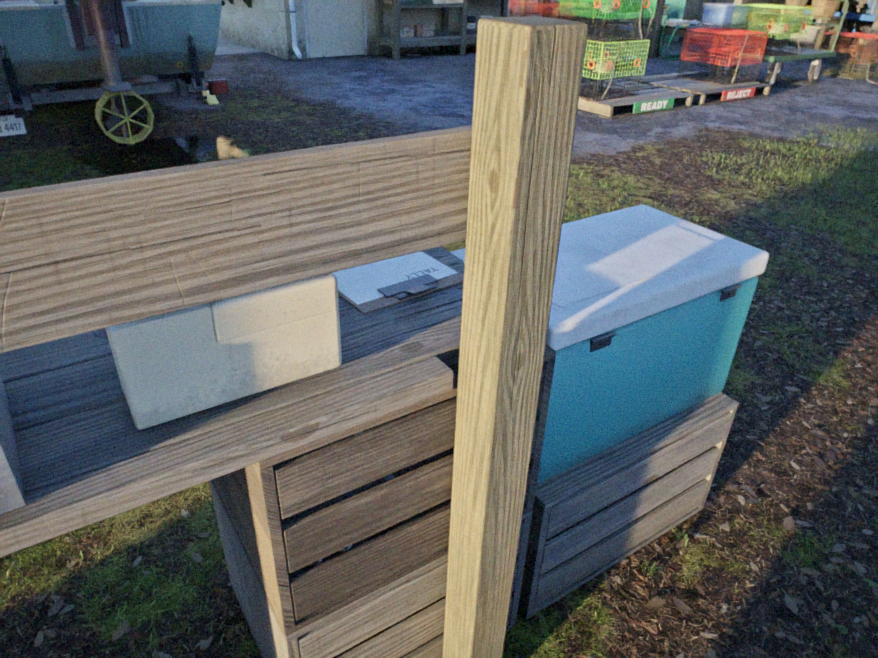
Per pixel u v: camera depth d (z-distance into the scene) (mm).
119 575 1472
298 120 5514
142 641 1331
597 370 1192
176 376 761
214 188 601
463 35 9176
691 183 4144
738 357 2330
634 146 4937
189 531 1590
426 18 9427
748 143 5089
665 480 1467
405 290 1093
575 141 5036
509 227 717
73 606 1399
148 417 765
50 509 665
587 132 5305
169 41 4517
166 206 584
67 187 537
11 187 3805
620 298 1165
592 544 1405
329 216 681
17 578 1458
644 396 1334
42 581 1453
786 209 3743
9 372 879
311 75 7568
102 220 560
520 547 1237
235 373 804
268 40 9052
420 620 1154
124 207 565
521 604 1392
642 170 4378
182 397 778
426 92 6731
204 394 793
